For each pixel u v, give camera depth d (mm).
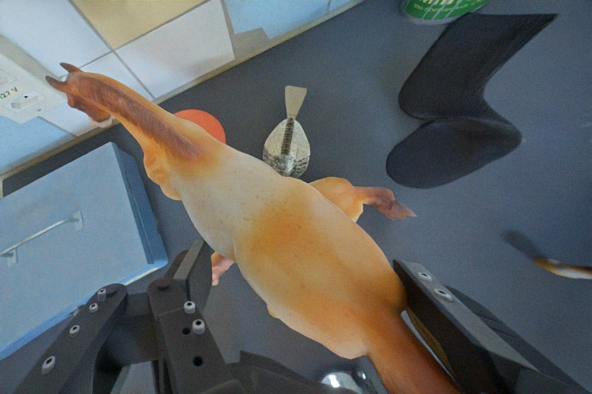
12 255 428
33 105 399
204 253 144
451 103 426
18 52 358
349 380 352
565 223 373
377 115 446
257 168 145
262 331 388
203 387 72
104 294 110
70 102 179
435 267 372
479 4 453
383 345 109
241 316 399
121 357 109
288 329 382
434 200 393
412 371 108
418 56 463
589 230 370
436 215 387
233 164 147
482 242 374
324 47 511
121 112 154
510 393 97
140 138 162
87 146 574
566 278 361
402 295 119
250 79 528
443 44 458
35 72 372
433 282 118
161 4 380
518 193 384
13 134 493
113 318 104
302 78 500
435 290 112
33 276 412
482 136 399
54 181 462
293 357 374
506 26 450
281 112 488
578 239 368
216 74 556
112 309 105
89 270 393
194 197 151
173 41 439
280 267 115
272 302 118
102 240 403
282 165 394
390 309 113
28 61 369
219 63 522
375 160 424
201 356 78
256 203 129
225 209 136
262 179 138
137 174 499
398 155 416
